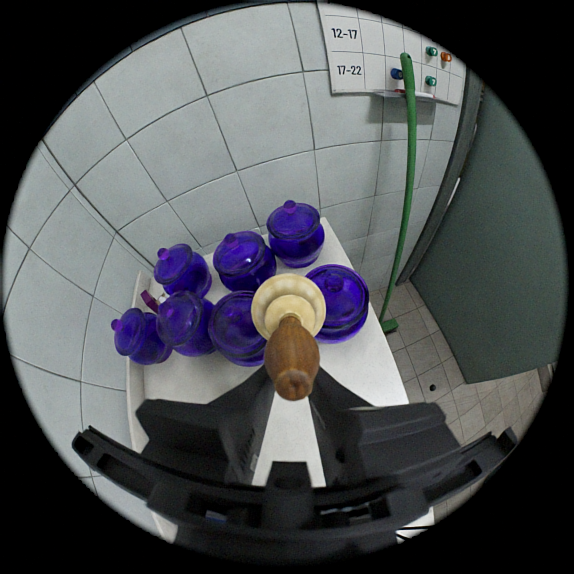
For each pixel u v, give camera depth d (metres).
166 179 0.391
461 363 0.857
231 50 0.188
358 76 0.259
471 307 0.724
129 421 0.282
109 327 0.359
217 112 0.299
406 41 0.153
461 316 0.814
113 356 0.341
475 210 0.539
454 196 0.623
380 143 0.427
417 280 1.161
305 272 0.448
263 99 0.298
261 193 0.508
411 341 1.059
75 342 0.245
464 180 0.528
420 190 0.595
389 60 0.212
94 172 0.286
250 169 0.439
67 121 0.145
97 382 0.265
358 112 0.347
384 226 0.737
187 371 0.378
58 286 0.231
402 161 0.482
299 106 0.325
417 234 0.835
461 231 0.664
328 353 0.351
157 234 0.516
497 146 0.296
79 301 0.284
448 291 0.883
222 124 0.326
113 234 0.435
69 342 0.230
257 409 0.071
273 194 0.519
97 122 0.198
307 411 0.305
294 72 0.254
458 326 0.852
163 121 0.274
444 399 0.822
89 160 0.255
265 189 0.500
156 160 0.342
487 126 0.286
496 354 0.567
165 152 0.335
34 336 0.147
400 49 0.178
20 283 0.132
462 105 0.279
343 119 0.362
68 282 0.261
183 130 0.309
